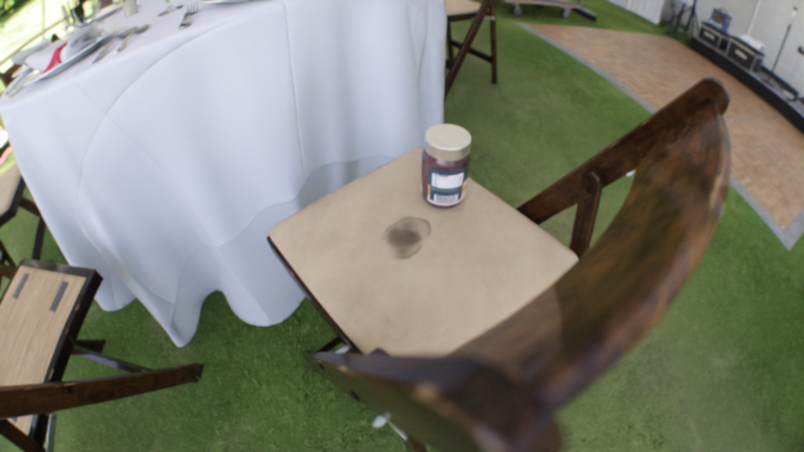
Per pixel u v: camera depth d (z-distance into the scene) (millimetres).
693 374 799
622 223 253
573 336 125
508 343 168
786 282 988
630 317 115
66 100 392
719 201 159
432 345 426
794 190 1441
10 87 501
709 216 148
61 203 611
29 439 258
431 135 510
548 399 101
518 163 1420
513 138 1542
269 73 536
